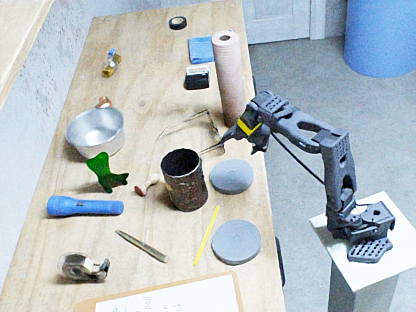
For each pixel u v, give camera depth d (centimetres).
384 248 83.6
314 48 298.9
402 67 264.9
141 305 85.1
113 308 85.2
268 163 230.2
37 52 120.6
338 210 80.4
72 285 90.2
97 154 112.2
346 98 259.7
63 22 141.3
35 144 113.5
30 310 87.2
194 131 118.8
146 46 151.4
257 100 79.6
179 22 160.0
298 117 77.4
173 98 129.7
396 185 211.8
